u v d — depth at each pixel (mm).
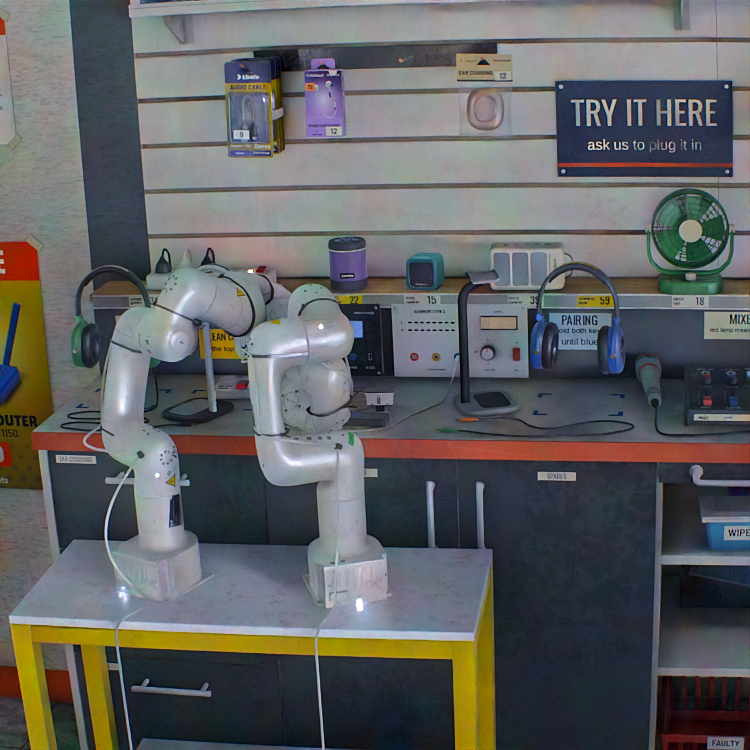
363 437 2805
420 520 2850
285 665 3003
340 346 2473
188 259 3289
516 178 3099
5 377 3458
